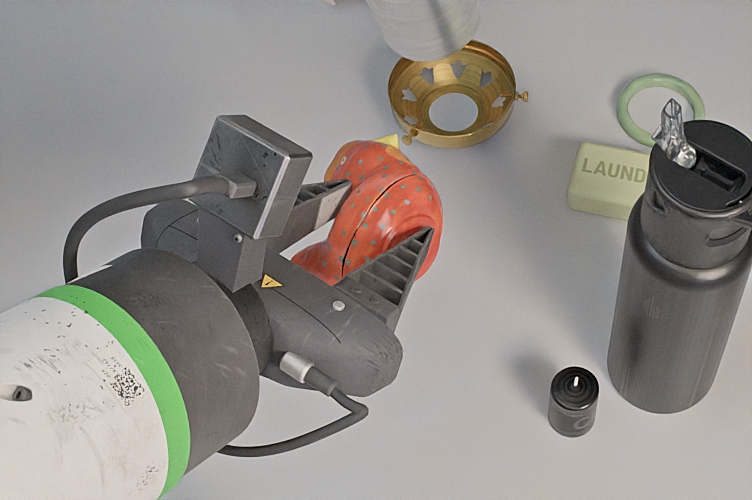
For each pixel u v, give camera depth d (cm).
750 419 88.5
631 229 75.8
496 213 100.1
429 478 89.0
